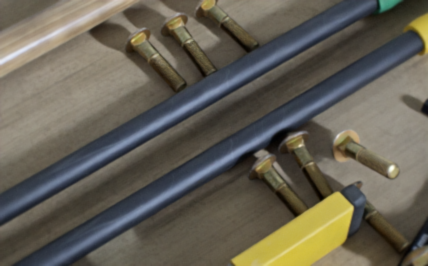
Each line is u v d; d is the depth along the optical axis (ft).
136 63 2.485
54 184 2.215
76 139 2.350
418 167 2.317
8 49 2.404
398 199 2.266
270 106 2.414
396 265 2.167
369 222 2.195
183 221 2.227
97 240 2.139
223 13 2.516
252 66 2.402
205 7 2.524
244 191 2.274
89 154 2.249
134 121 2.302
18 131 2.361
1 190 2.266
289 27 2.561
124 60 2.490
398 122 2.392
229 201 2.258
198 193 2.269
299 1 2.614
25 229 2.208
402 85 2.457
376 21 2.578
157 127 2.310
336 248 2.191
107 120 2.383
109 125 2.375
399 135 2.369
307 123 2.386
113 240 2.196
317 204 2.095
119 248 2.185
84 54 2.500
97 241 2.141
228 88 2.381
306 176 2.263
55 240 2.128
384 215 2.241
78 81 2.450
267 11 2.591
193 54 2.453
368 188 2.282
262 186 2.282
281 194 2.228
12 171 2.296
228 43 2.526
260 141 2.287
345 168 2.313
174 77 2.410
